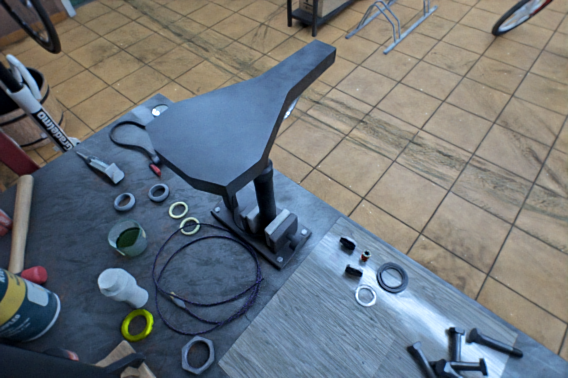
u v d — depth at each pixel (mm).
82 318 572
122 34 2825
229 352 529
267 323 553
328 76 2375
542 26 2648
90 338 552
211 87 2353
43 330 550
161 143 339
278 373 509
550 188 1742
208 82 2388
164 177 748
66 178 758
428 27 2704
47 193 734
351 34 2652
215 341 542
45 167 780
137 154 793
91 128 2152
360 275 576
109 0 3207
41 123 938
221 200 705
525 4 2210
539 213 1658
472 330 526
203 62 2537
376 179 1821
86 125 2172
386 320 548
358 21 2801
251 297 577
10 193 738
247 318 561
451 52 2489
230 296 584
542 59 2395
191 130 349
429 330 537
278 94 378
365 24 2745
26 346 548
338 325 547
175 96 2309
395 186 1788
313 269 605
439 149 1930
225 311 569
